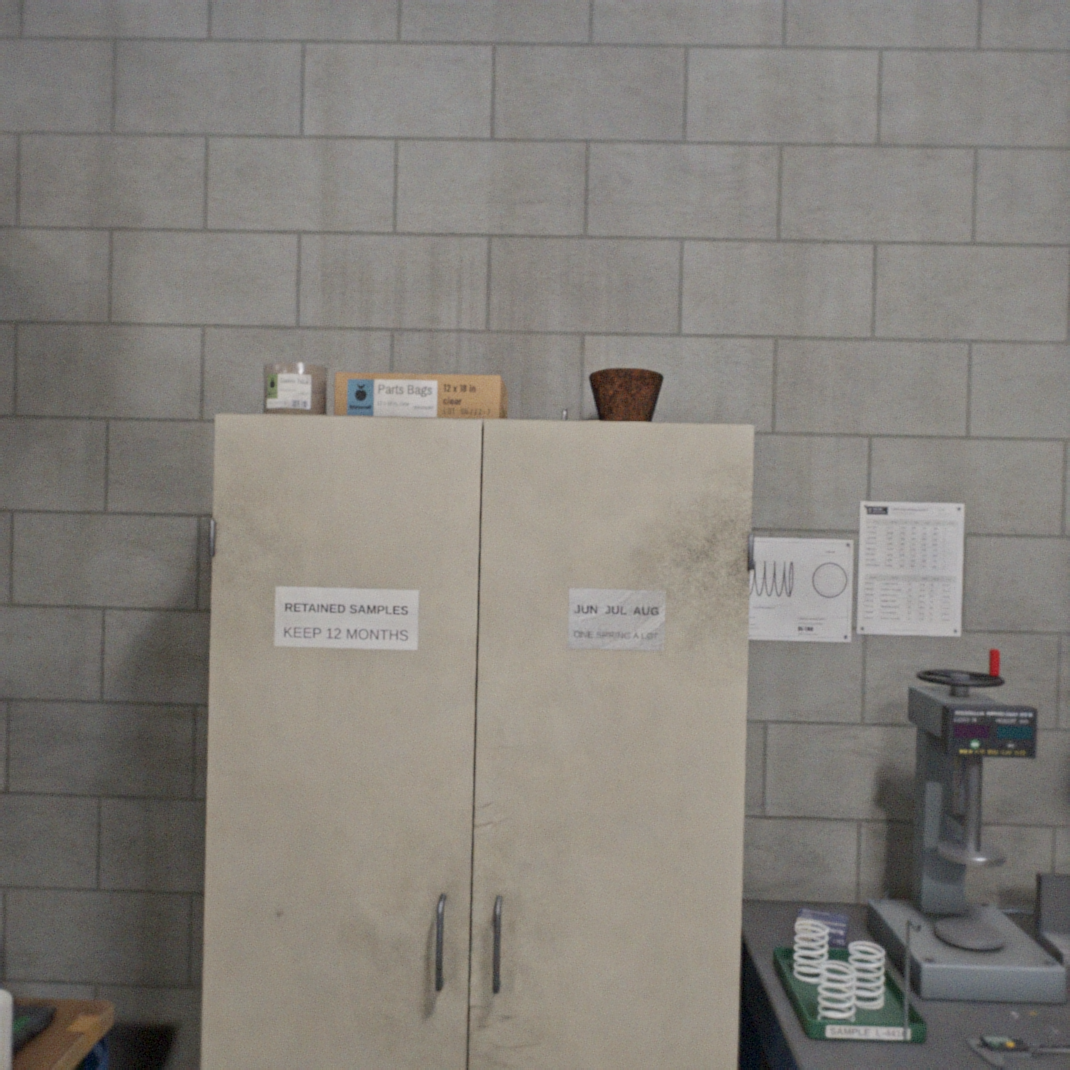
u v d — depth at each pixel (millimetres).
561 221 2145
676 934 1681
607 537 1679
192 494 2170
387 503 1687
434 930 1692
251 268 2162
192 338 2167
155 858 2179
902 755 2136
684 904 1681
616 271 2142
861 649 2136
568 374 2147
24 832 2186
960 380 2126
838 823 2141
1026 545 2126
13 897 2188
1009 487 2126
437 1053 1693
